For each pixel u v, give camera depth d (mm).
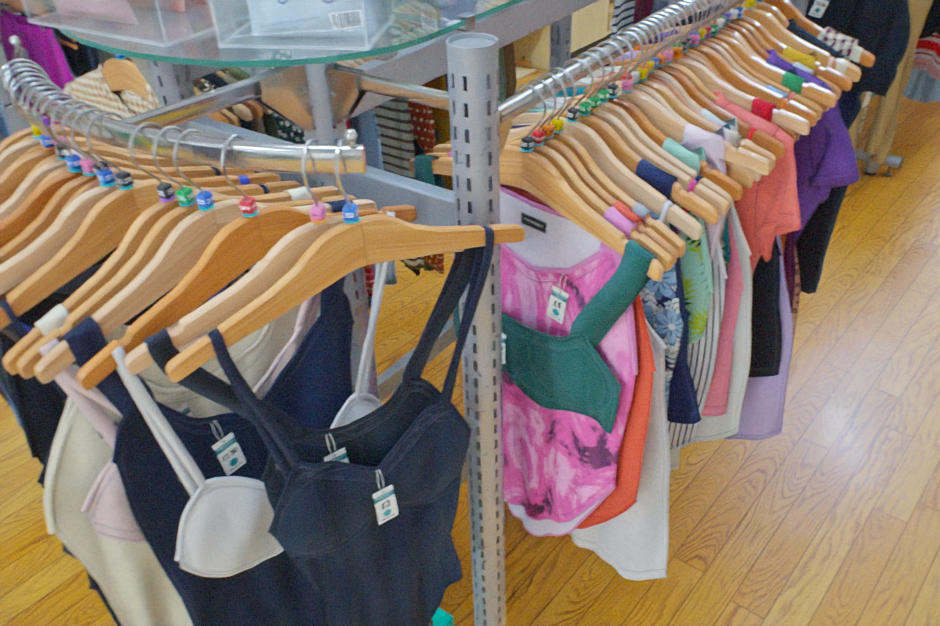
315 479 987
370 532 1089
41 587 1910
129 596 1076
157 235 875
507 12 1344
